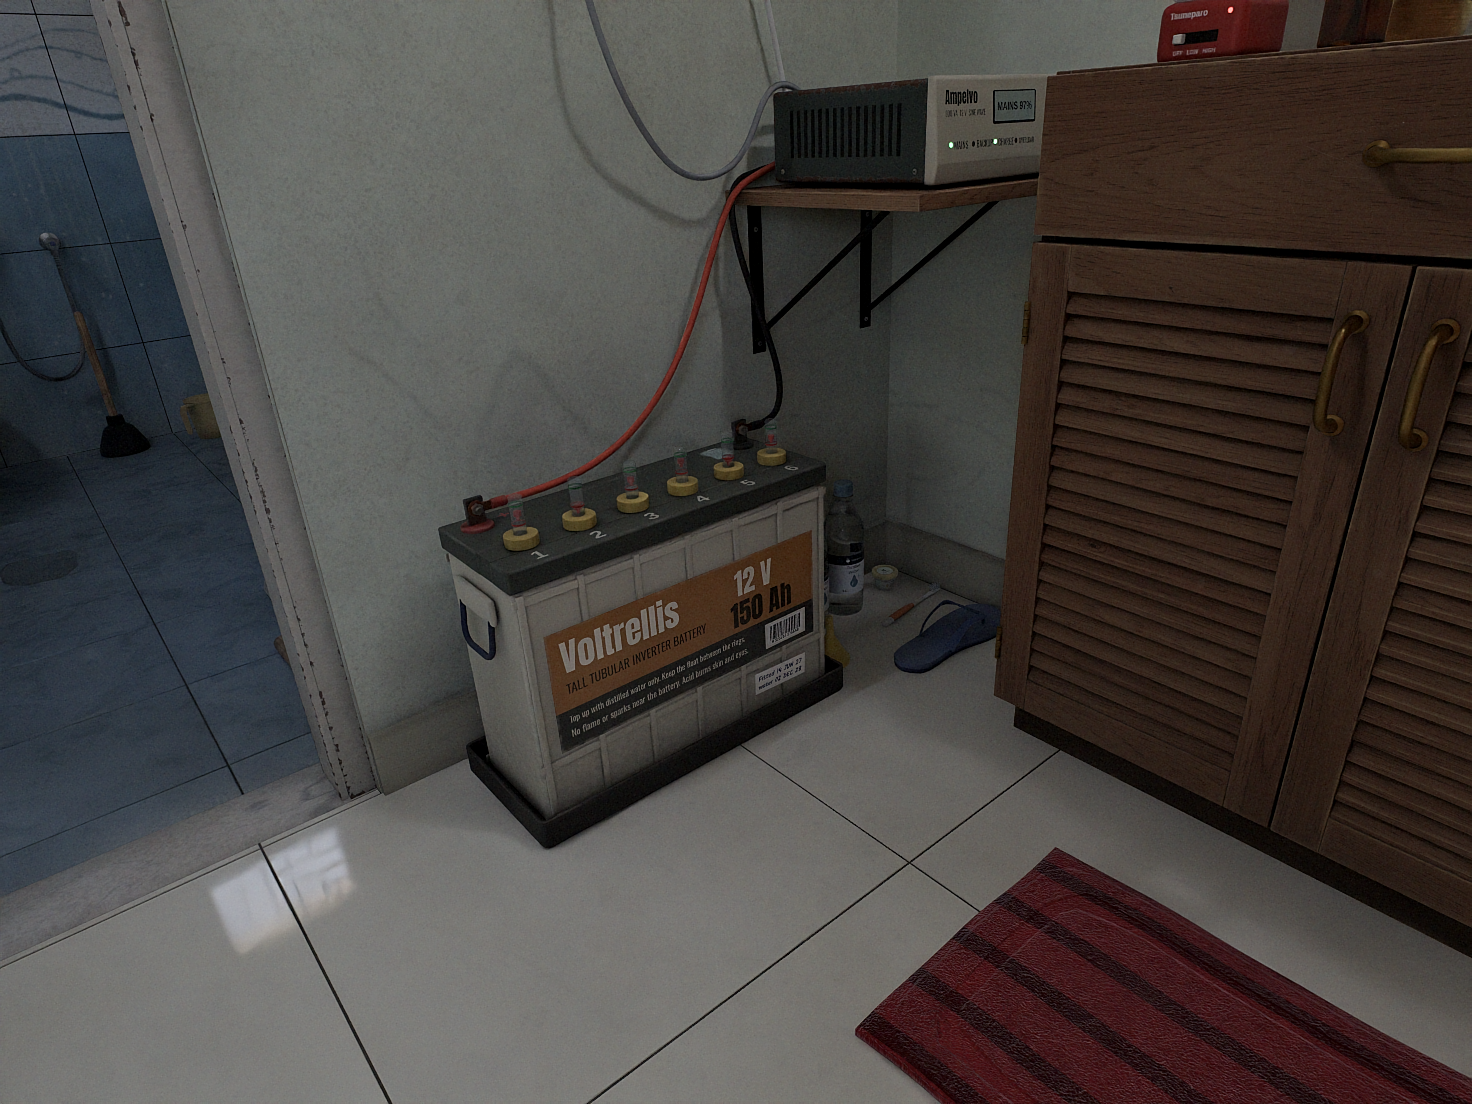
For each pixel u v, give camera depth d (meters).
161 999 0.982
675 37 1.218
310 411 1.065
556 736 1.135
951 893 1.063
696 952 1.004
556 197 1.179
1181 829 1.138
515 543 1.062
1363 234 0.789
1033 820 1.166
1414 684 0.871
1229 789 1.054
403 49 1.013
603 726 1.174
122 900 1.112
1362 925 0.993
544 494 1.302
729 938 1.019
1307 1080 0.832
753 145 1.351
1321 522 0.888
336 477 1.107
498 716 1.204
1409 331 0.785
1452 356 0.768
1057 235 1.007
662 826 1.189
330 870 1.146
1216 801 1.072
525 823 1.179
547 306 1.217
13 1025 0.962
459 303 1.139
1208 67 0.842
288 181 0.980
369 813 1.241
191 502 2.396
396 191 1.053
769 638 1.330
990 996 0.923
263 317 1.004
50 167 2.611
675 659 1.221
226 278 0.984
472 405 1.191
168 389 2.962
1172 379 0.969
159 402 2.957
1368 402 0.826
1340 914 1.008
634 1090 0.863
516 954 1.014
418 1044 0.918
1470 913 0.893
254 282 0.988
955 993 0.928
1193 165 0.877
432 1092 0.871
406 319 1.104
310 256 1.016
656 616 1.175
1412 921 0.983
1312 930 0.990
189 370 2.984
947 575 1.730
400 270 1.082
